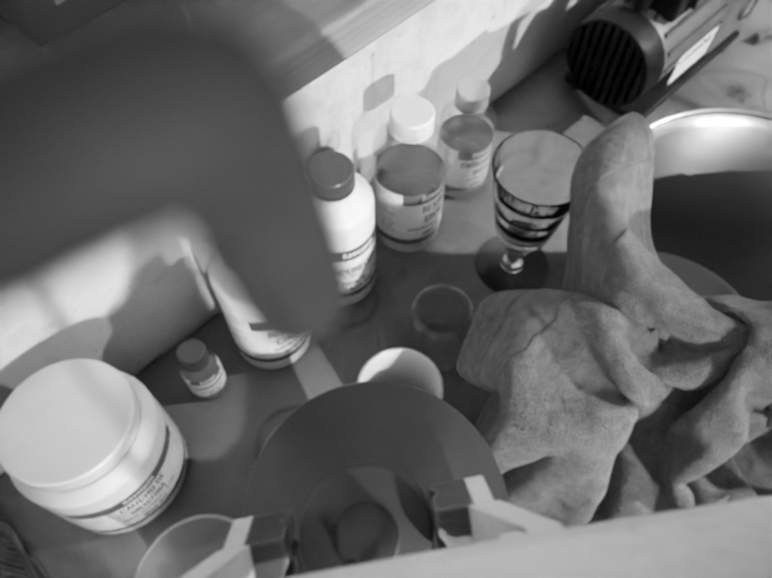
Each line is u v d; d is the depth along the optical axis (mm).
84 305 544
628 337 476
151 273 578
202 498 595
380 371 607
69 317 541
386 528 170
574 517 509
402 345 672
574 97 850
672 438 514
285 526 166
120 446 483
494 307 550
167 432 549
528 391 472
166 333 652
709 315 462
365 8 261
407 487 178
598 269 500
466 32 701
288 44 248
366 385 208
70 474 471
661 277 481
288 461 199
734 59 885
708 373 460
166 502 580
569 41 776
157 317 625
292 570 166
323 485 180
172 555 572
